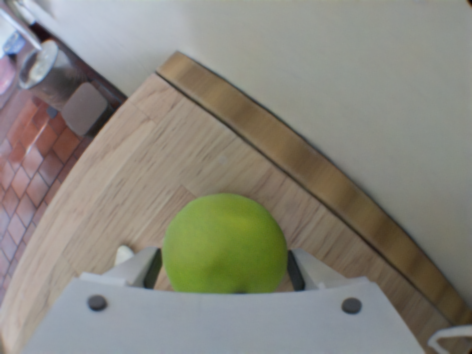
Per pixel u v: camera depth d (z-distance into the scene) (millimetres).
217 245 111
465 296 157
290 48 112
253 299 68
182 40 185
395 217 176
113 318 55
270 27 107
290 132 189
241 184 185
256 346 51
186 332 54
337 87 112
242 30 124
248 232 116
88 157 191
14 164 1157
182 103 195
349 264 174
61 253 181
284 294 69
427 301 165
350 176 185
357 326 53
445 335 95
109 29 287
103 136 194
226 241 112
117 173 189
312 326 56
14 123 1197
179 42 192
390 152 120
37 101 1208
